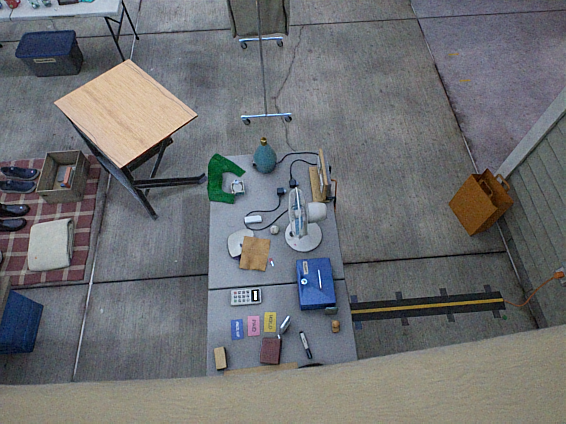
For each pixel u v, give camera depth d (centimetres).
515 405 49.4
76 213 310.4
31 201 316.4
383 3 445.2
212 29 424.5
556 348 54.1
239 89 378.6
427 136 347.8
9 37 420.1
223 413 53.5
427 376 54.6
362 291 277.7
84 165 322.6
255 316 195.2
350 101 369.6
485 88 376.9
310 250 212.3
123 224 305.9
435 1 446.3
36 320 264.8
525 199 266.5
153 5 446.5
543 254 251.5
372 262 289.1
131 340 262.1
